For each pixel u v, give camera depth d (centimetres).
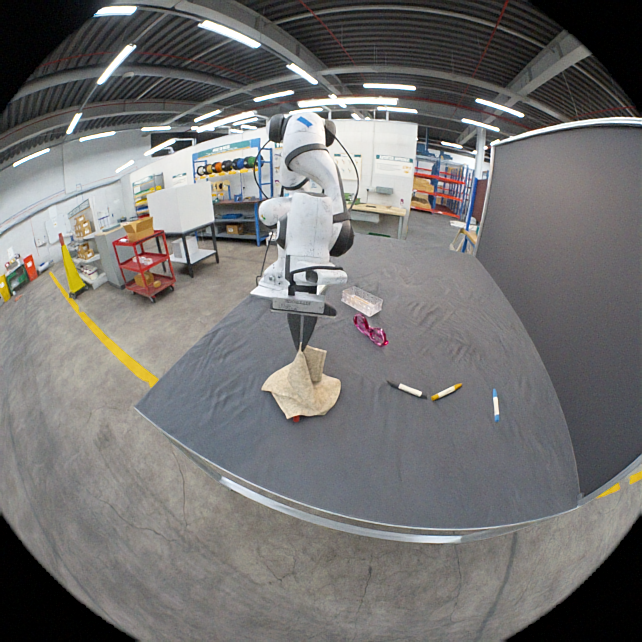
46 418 88.5
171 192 240.6
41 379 118.4
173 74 292.6
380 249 154.2
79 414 108.4
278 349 70.3
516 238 94.2
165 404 49.7
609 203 23.5
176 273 331.1
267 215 76.0
